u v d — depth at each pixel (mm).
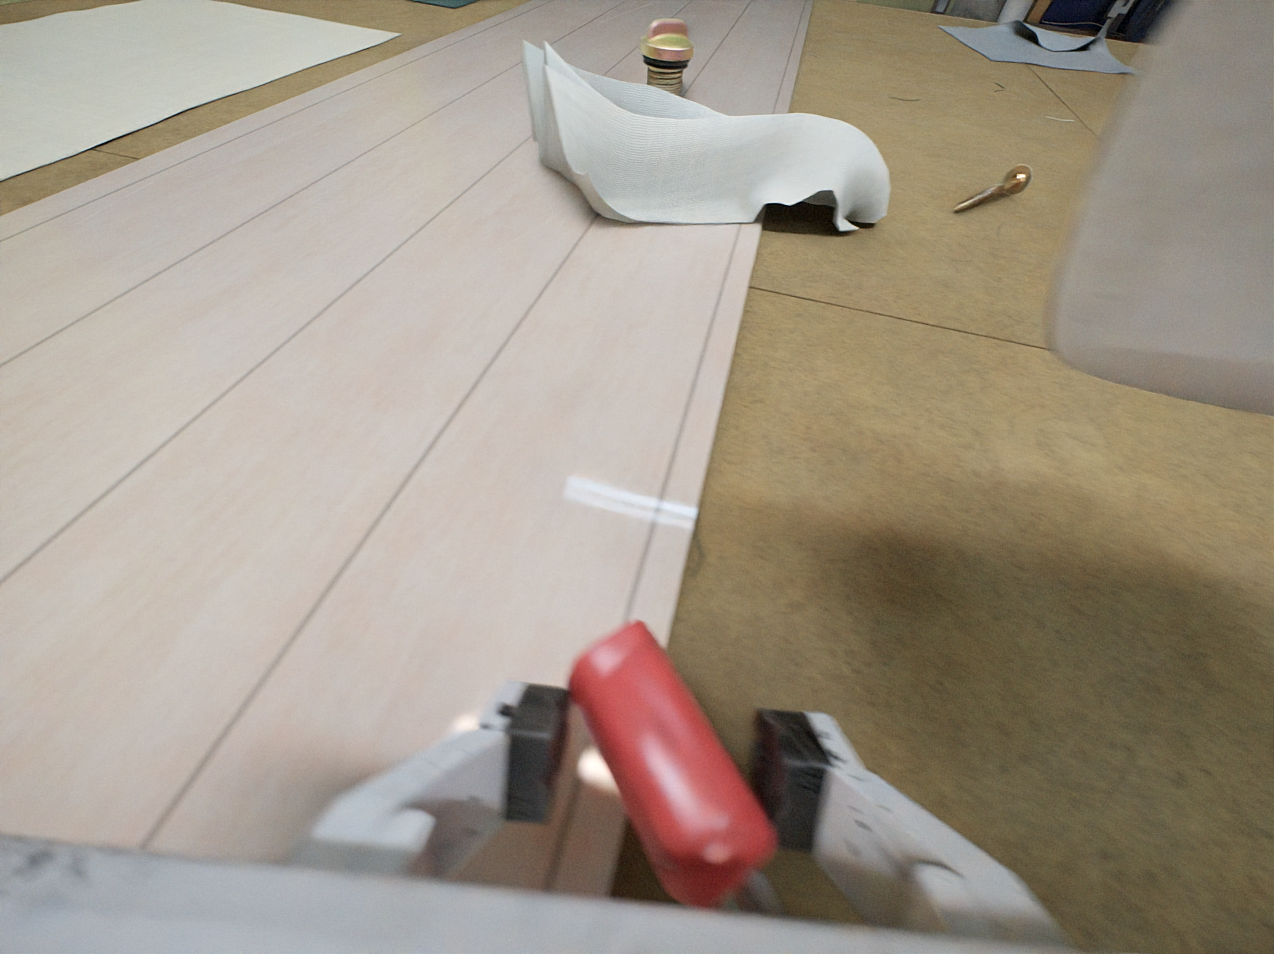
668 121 244
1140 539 165
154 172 268
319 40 453
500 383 185
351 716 113
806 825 74
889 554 155
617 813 105
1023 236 306
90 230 228
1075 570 156
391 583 133
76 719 109
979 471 179
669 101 284
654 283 235
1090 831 112
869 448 183
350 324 200
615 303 223
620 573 140
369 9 545
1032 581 152
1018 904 51
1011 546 160
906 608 143
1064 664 136
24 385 167
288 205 256
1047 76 585
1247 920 104
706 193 273
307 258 227
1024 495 174
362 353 190
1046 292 264
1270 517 176
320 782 105
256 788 103
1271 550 167
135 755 105
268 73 387
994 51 649
